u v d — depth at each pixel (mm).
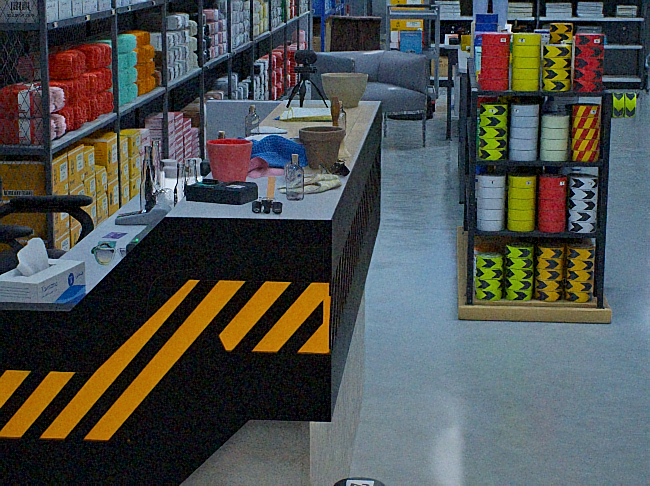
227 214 3019
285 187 3284
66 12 5930
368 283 6950
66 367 3085
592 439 4801
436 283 6954
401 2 15861
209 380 3063
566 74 6092
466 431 4875
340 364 3304
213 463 3155
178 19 8455
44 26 5584
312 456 3193
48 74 5640
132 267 3026
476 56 6692
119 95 7034
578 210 6195
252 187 3164
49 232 5756
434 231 8180
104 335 3062
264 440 3134
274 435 3129
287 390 3053
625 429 4899
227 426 3081
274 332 3042
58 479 3140
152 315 3044
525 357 5735
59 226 5892
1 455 3140
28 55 6130
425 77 11336
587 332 6100
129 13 9167
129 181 7203
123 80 7075
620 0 16037
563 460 4608
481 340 5974
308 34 16239
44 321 3067
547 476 4471
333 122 3786
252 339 3036
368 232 4400
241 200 3120
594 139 6139
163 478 3119
